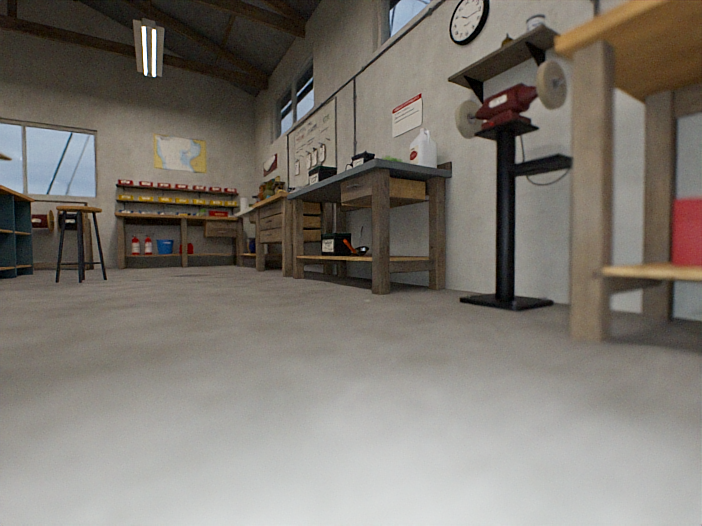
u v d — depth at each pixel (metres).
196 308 1.574
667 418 0.520
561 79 1.439
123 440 0.473
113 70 5.292
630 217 1.401
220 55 5.274
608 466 0.408
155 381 0.691
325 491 0.373
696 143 1.216
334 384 0.675
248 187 6.460
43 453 0.439
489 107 1.628
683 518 0.324
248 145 6.436
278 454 0.442
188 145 5.894
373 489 0.376
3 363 0.797
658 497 0.353
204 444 0.465
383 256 2.000
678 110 1.188
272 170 5.516
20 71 4.713
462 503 0.353
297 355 0.863
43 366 0.778
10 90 4.666
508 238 1.600
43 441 0.468
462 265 2.189
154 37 3.789
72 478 0.391
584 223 0.959
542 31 1.522
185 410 0.565
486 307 1.550
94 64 5.161
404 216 2.681
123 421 0.527
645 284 1.157
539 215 1.740
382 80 2.886
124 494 0.366
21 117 4.739
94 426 0.511
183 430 0.501
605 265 0.942
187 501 0.357
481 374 0.721
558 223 1.658
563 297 1.647
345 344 0.961
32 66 4.780
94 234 5.235
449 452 0.444
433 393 0.629
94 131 5.240
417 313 1.419
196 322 1.265
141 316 1.384
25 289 2.393
